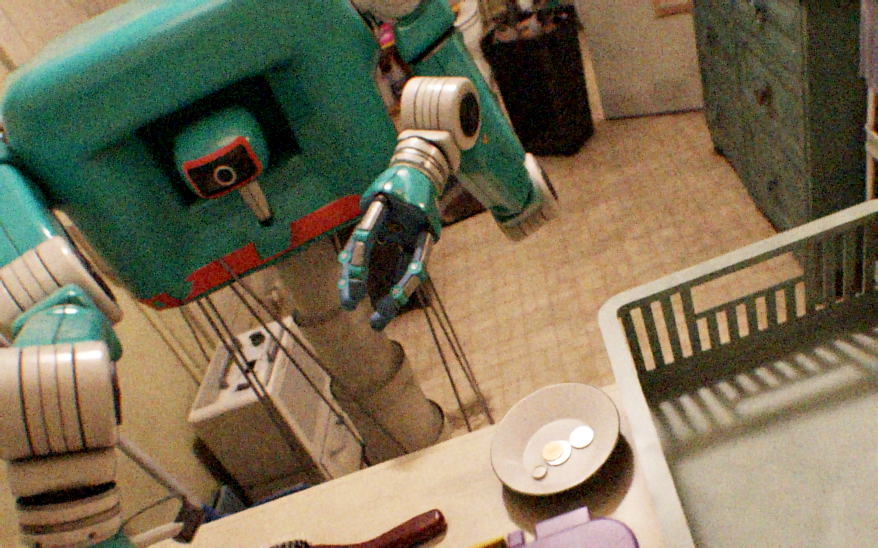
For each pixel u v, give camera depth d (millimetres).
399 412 1209
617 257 2446
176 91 792
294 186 929
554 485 564
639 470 562
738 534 492
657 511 405
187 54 778
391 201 657
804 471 510
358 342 1122
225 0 771
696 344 588
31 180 800
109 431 456
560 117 2970
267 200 927
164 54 772
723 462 538
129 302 1651
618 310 547
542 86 2899
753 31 1829
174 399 1718
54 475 450
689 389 601
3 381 422
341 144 890
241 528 664
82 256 690
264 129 958
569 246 2592
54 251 652
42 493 445
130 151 838
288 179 924
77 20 1729
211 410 1663
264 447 1739
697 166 2697
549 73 2845
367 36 862
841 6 1483
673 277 551
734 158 2380
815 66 1553
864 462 499
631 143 2998
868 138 1602
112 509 472
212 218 918
